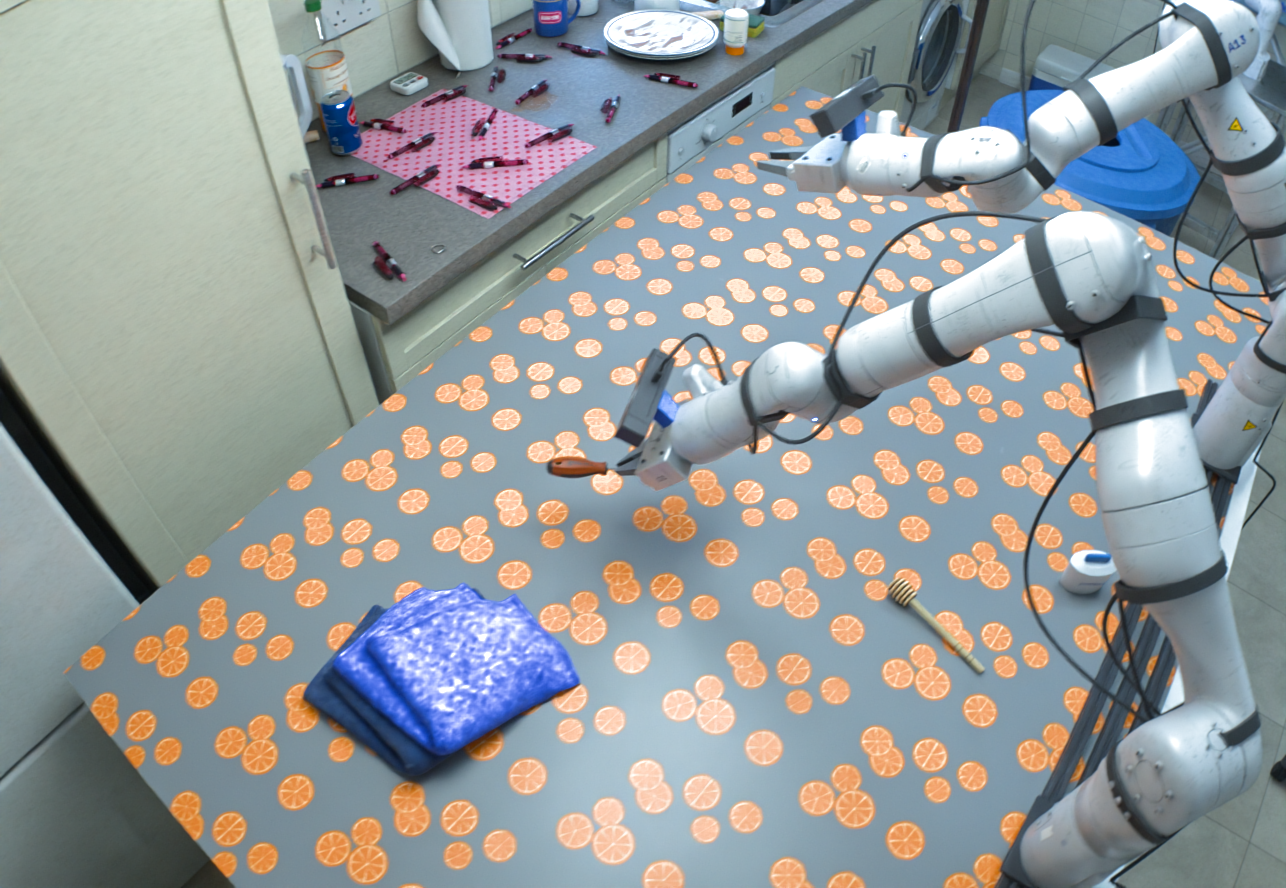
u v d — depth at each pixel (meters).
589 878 0.880
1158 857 1.567
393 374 1.499
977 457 1.238
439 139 1.683
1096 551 1.062
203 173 1.051
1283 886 1.481
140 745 0.974
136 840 1.379
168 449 1.217
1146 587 0.627
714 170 1.734
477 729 0.939
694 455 0.994
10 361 0.937
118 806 1.303
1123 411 0.645
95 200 0.944
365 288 1.387
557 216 1.670
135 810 1.344
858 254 1.549
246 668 1.046
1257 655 1.851
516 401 1.331
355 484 1.234
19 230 0.880
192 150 1.021
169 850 1.472
